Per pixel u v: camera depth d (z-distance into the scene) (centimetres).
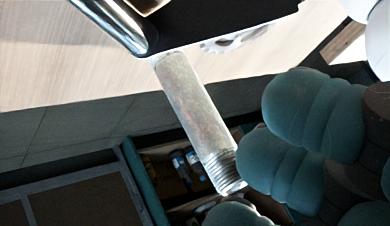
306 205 8.9
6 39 22.1
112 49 26.7
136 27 22.3
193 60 32.4
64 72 26.5
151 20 25.1
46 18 22.1
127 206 226.0
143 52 24.3
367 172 7.3
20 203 205.7
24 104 27.6
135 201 229.2
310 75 7.8
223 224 9.7
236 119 290.7
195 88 25.6
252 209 10.3
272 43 36.1
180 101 25.5
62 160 226.2
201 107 25.1
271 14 22.9
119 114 213.0
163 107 229.0
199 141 24.6
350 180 7.7
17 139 190.4
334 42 46.1
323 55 47.3
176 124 257.6
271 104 7.9
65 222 207.9
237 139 282.6
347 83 7.8
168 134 257.7
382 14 26.3
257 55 36.8
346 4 28.8
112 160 239.1
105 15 20.2
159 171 260.4
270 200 269.1
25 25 21.9
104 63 27.6
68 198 214.6
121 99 201.0
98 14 20.0
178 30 24.4
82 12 19.8
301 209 9.1
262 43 35.3
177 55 26.4
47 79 26.4
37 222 202.5
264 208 273.9
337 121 7.3
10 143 190.7
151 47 24.3
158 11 25.1
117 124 221.5
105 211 219.4
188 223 263.1
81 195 218.2
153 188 228.1
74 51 25.2
